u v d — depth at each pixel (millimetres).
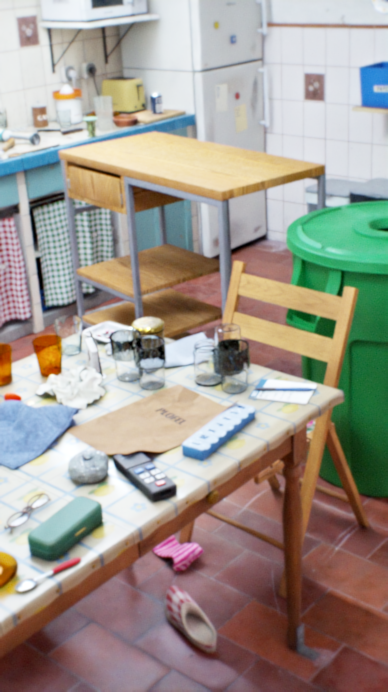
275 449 2151
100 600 2702
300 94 5325
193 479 1877
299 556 2350
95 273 3939
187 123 5063
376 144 5112
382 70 4623
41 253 4551
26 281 4463
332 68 5132
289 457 2220
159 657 2474
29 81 4932
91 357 2353
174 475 1895
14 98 4883
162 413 2144
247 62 5320
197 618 2575
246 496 3166
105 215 4783
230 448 1984
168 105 5233
